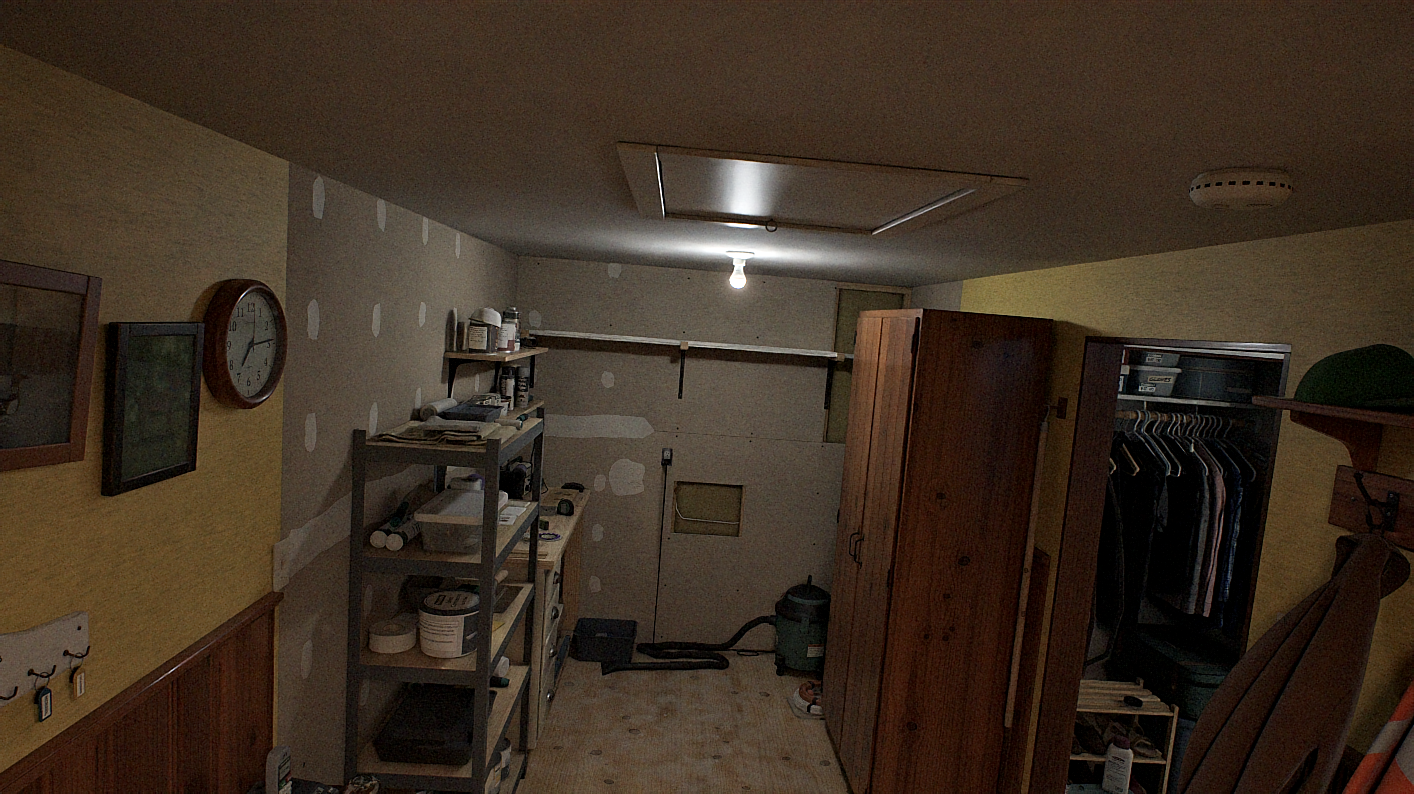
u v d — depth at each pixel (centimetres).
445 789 230.3
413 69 96.2
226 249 150.5
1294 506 159.7
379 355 233.9
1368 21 61.9
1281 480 163.7
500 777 273.0
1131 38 69.6
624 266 426.1
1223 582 312.4
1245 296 178.2
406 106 115.0
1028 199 150.3
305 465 190.6
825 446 441.5
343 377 209.2
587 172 158.5
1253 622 168.5
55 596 113.0
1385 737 118.7
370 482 233.8
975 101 91.8
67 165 109.6
